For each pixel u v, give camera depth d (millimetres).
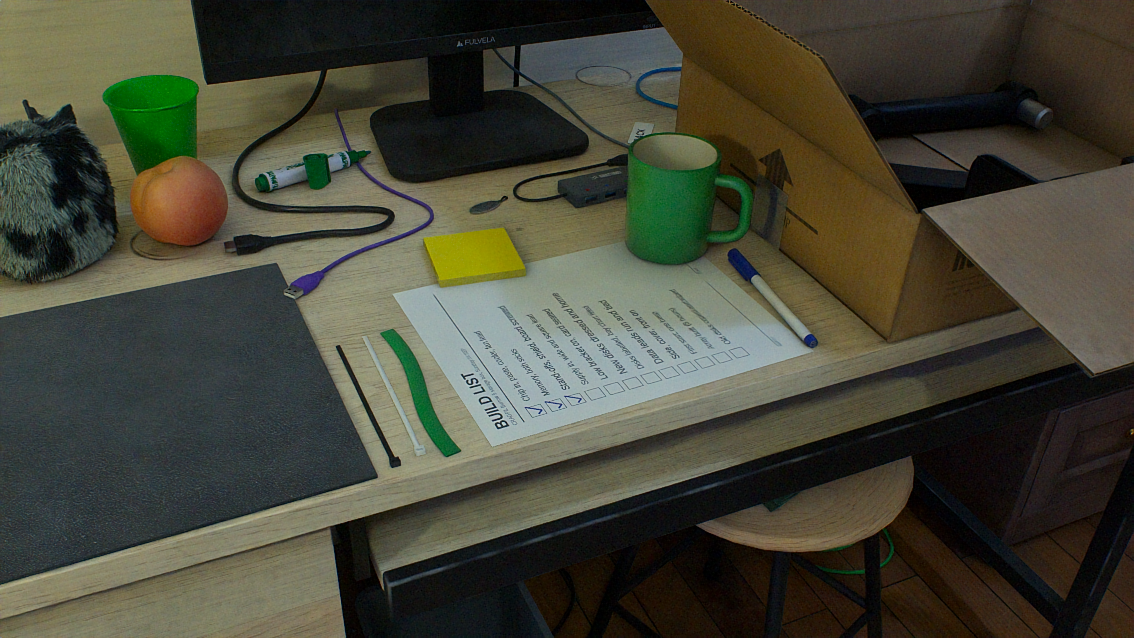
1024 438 1524
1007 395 970
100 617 675
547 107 1201
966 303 865
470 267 916
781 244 960
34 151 847
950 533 1708
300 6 988
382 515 830
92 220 892
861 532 1085
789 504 1110
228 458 713
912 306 837
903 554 1667
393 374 800
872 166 777
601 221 1009
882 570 1638
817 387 839
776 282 926
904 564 1650
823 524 1087
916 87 1204
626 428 771
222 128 1161
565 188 1037
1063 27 1172
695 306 889
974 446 1624
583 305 886
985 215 785
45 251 867
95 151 898
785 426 934
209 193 914
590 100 1256
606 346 837
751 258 959
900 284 821
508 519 830
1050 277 739
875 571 1302
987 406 964
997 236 767
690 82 1047
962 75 1224
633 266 941
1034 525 1660
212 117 1232
